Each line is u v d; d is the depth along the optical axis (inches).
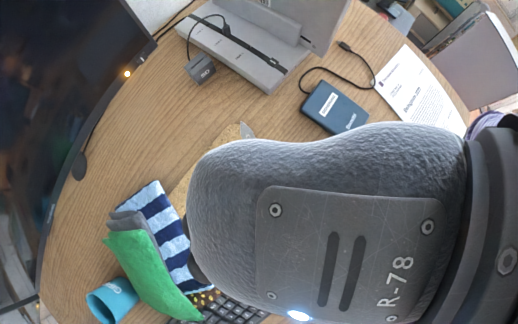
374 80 12.79
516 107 27.40
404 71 13.05
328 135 12.48
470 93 24.49
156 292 8.94
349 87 12.88
